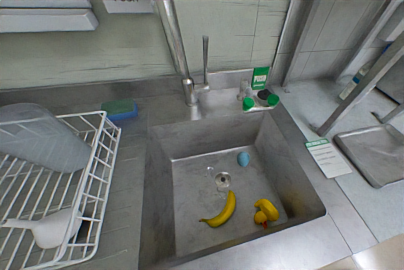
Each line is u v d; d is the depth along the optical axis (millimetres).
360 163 395
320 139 463
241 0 386
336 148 446
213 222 476
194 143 575
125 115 451
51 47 364
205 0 368
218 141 607
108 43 387
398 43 254
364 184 382
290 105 551
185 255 442
